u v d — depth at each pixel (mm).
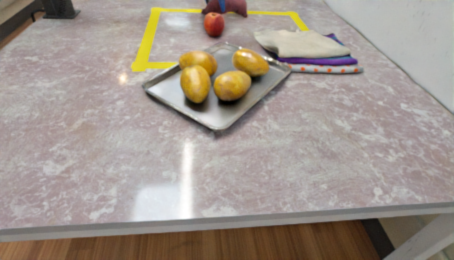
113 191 387
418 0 677
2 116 493
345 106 585
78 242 1019
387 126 541
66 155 432
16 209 356
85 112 516
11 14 2371
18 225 340
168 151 453
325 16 1033
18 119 489
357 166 454
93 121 498
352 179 432
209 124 482
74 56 678
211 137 485
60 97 547
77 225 349
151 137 476
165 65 670
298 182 421
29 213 353
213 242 1054
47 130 473
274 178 424
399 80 688
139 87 591
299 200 396
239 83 529
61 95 552
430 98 632
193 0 1080
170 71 624
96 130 480
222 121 520
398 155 480
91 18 875
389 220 1000
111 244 1022
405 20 720
